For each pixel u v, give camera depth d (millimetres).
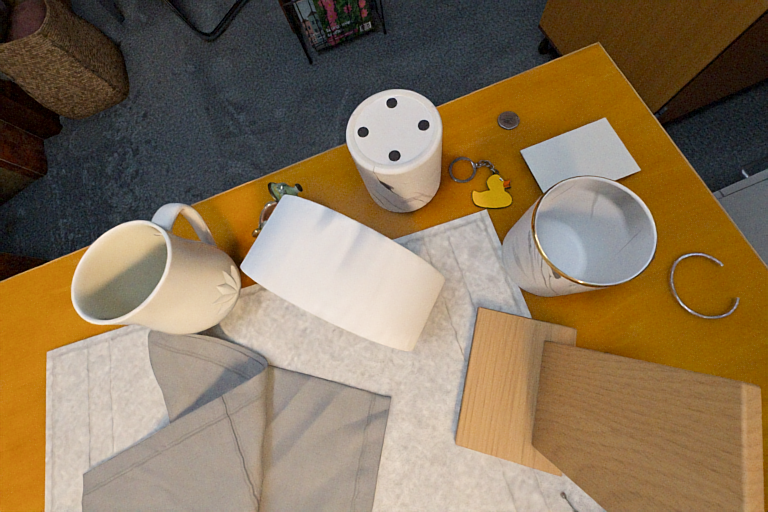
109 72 1322
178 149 1300
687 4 674
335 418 284
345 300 170
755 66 825
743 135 1047
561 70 355
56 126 1381
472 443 259
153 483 287
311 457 278
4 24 1119
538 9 1273
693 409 143
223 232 352
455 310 299
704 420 138
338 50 1337
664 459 150
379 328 179
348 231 175
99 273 246
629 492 163
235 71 1373
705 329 273
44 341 342
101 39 1355
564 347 244
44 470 307
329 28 1221
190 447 276
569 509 250
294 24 1237
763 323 270
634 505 159
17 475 309
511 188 326
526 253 235
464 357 287
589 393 207
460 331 294
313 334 309
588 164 314
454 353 289
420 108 254
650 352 274
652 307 283
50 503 296
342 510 263
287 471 278
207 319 270
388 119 255
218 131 1300
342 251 173
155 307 224
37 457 311
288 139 1250
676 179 309
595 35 920
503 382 268
